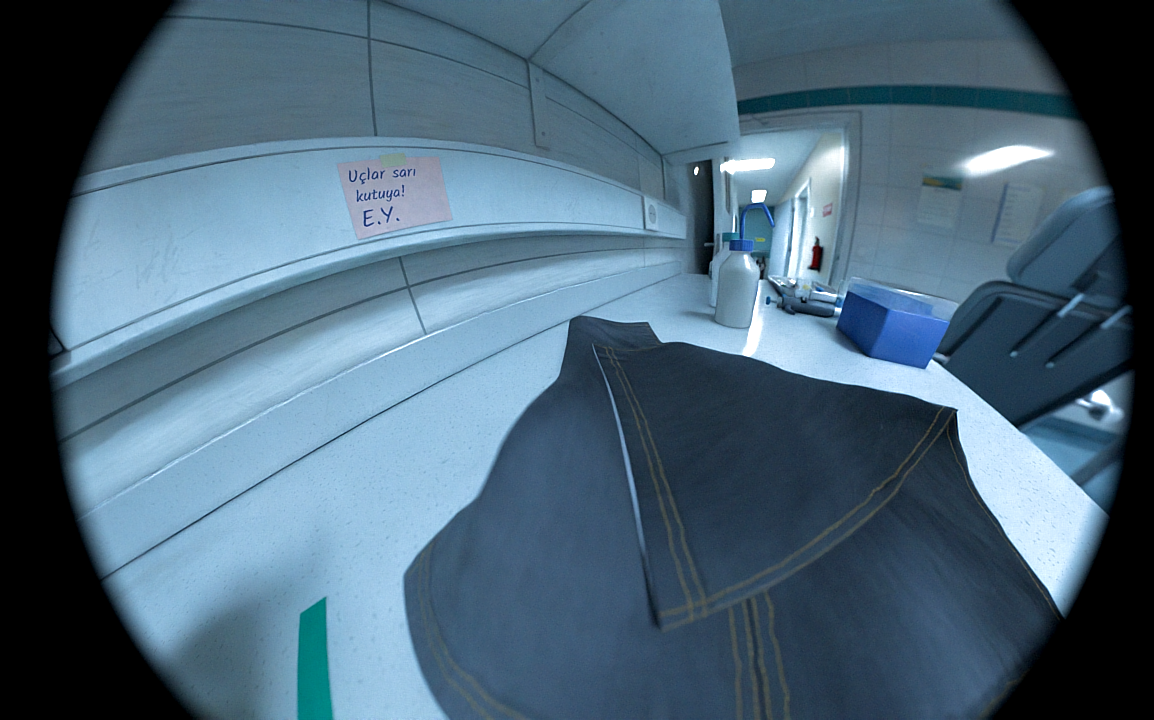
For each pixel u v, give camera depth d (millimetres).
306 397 102
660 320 323
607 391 135
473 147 150
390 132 110
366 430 139
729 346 220
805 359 171
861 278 915
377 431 138
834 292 384
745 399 121
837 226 959
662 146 494
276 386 85
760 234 5142
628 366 173
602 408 114
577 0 86
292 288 89
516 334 293
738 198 4391
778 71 609
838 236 954
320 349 117
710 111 297
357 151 79
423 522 76
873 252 789
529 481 60
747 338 233
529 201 222
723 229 913
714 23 99
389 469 104
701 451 103
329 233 86
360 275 137
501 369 230
